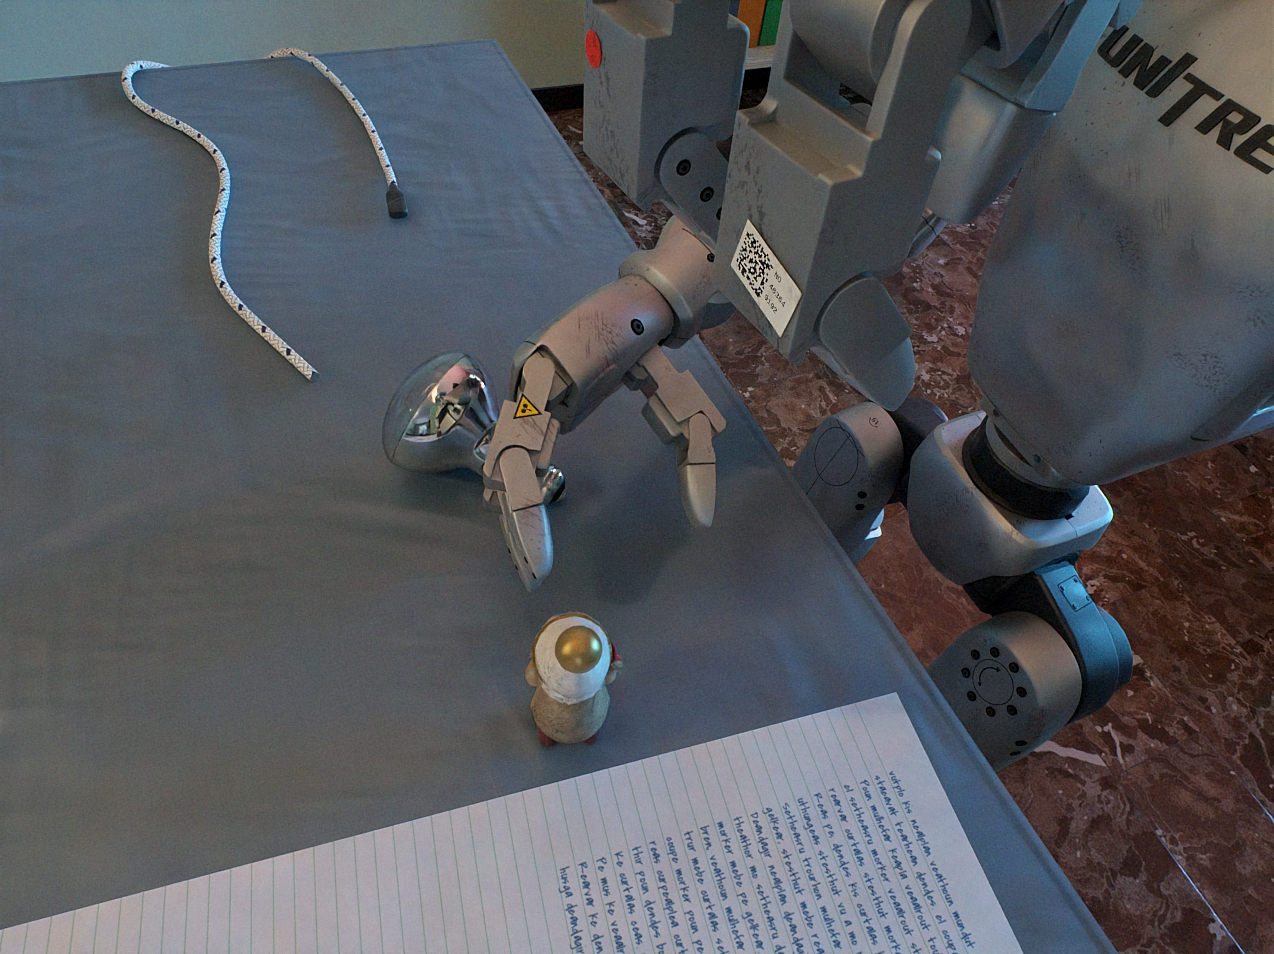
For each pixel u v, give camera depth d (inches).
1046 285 18.74
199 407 19.87
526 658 16.73
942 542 25.26
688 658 17.13
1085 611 23.94
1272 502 66.60
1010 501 23.44
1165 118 14.99
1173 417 17.27
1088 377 18.47
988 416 24.15
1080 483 20.40
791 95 5.01
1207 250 14.92
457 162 27.68
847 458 28.48
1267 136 13.67
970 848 15.32
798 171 4.84
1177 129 14.88
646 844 14.73
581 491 19.56
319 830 14.29
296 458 19.24
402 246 24.57
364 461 19.40
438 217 25.66
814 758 16.07
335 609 16.94
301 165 26.58
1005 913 14.68
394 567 17.71
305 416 20.06
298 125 28.02
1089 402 18.71
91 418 19.31
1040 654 23.29
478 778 15.14
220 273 22.54
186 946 13.02
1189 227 15.05
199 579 17.03
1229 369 15.88
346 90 29.25
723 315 17.33
